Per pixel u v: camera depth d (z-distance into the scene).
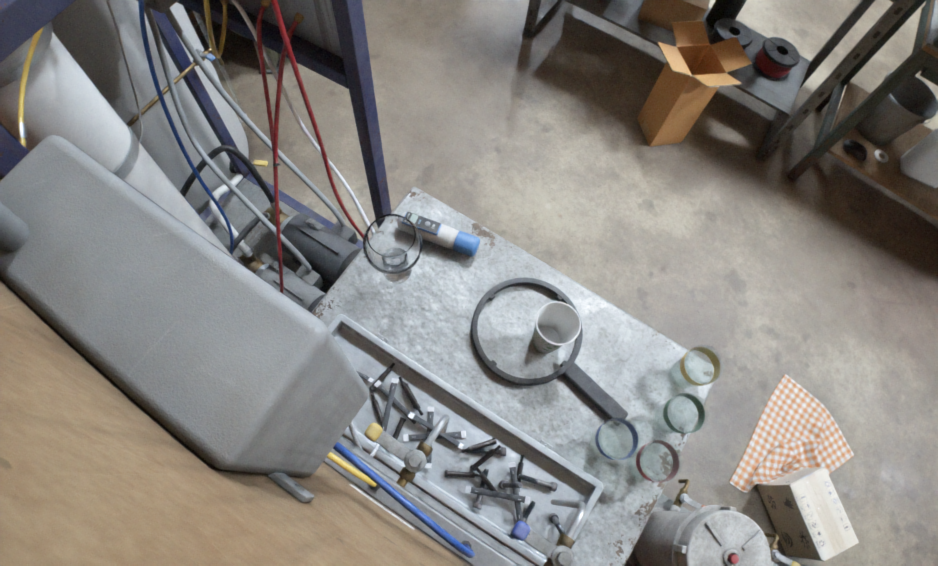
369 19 2.382
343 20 0.789
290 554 0.159
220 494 0.169
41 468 0.095
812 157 1.982
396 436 0.892
